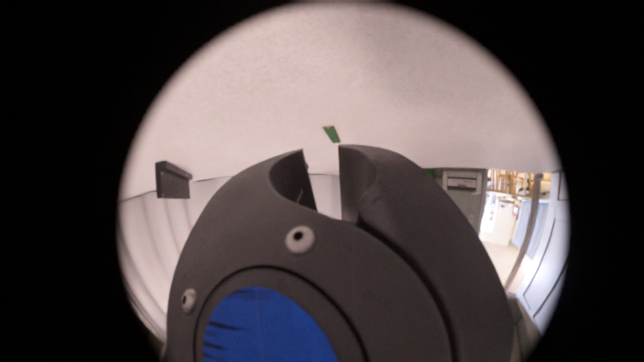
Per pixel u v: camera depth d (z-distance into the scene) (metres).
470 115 0.077
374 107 0.120
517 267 0.164
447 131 0.137
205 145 0.118
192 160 0.138
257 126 0.133
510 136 0.061
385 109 0.122
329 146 0.269
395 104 0.107
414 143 0.220
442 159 0.283
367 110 0.128
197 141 0.096
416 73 0.052
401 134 0.189
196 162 0.155
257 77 0.050
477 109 0.061
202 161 0.166
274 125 0.144
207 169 0.222
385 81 0.072
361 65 0.055
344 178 0.063
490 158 0.161
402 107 0.111
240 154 0.214
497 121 0.056
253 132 0.145
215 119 0.078
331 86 0.083
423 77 0.054
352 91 0.092
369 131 0.192
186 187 0.186
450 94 0.061
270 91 0.074
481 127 0.086
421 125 0.144
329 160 0.397
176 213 0.234
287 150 0.263
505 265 1.393
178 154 0.091
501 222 2.243
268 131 0.157
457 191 0.957
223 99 0.056
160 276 0.172
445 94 0.065
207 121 0.072
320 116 0.142
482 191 0.799
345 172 0.059
